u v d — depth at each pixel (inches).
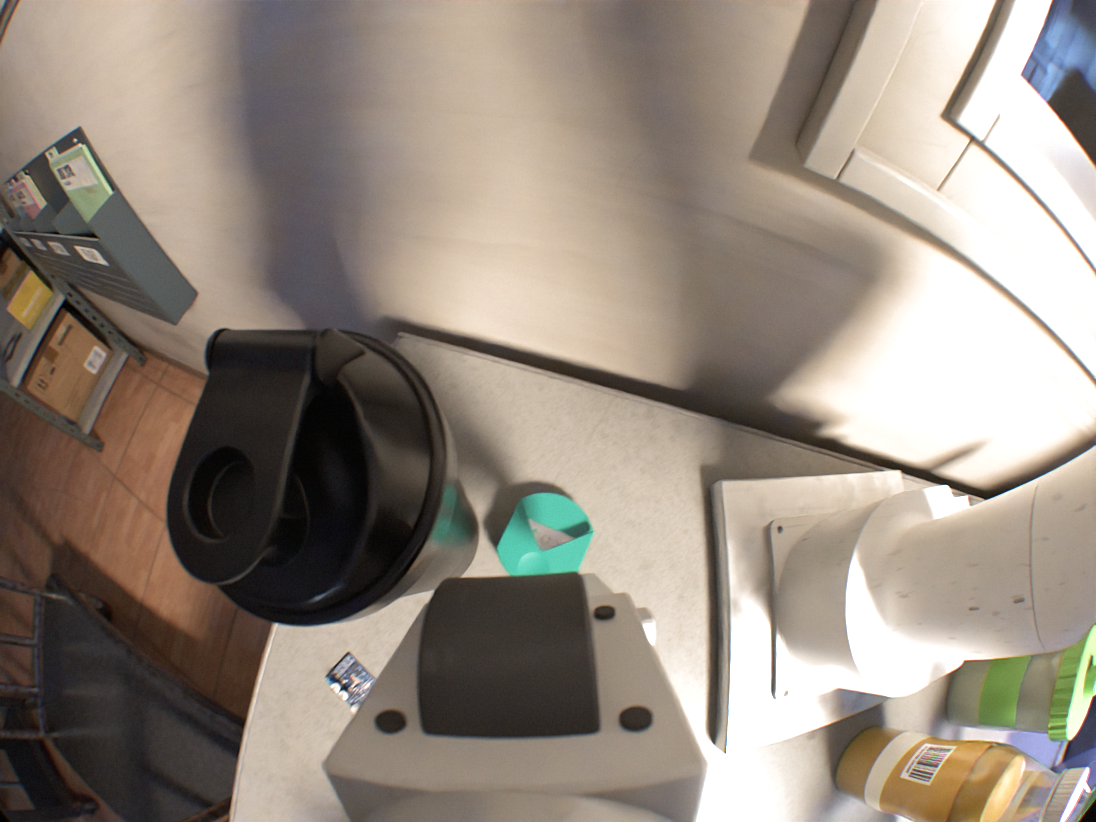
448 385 11.98
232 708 26.65
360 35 5.63
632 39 5.01
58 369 29.56
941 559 4.59
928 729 6.52
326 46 5.85
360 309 15.58
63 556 29.25
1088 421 5.71
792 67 4.43
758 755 7.24
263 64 6.19
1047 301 4.09
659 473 10.98
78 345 32.64
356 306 15.45
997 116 2.56
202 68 6.06
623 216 8.52
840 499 9.90
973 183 3.90
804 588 7.57
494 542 10.01
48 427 37.97
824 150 4.83
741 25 4.17
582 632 2.59
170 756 15.02
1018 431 8.46
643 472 10.98
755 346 10.82
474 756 1.97
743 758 7.25
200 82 6.48
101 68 4.97
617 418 11.69
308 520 3.61
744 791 6.72
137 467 37.60
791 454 11.31
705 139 6.27
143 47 4.89
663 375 13.62
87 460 36.78
